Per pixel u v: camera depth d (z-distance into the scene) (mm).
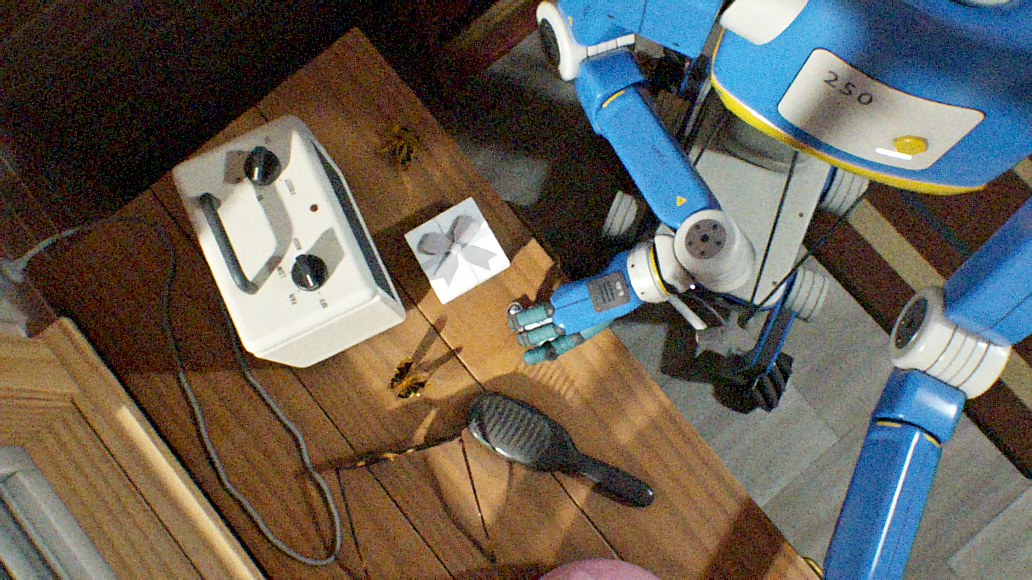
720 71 992
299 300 922
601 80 1103
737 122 1611
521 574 1108
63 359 1034
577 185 2058
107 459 1017
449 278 1121
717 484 1121
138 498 1011
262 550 1116
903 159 950
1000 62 769
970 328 1000
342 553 1114
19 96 1604
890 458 1014
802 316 1752
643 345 2005
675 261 1002
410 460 1129
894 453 1013
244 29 1911
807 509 1951
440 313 1155
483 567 1110
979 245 2024
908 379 1029
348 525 1119
